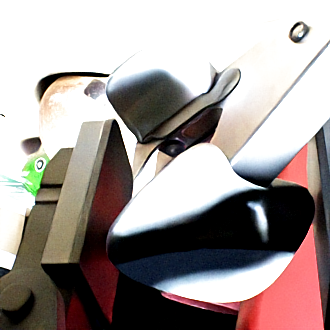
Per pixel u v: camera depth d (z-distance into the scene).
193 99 0.112
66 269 0.088
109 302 0.103
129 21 0.256
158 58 0.111
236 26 0.239
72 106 0.304
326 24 0.084
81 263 0.088
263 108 0.091
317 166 0.095
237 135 0.094
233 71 0.104
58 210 0.095
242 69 0.103
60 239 0.091
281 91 0.088
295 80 0.086
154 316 5.259
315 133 0.093
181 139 0.120
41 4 0.260
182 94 0.113
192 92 0.111
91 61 0.305
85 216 0.093
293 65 0.088
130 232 0.093
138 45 0.275
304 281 0.207
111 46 0.282
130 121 0.125
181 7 0.235
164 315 5.187
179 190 0.091
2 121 0.443
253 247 0.103
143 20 0.252
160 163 0.132
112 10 0.250
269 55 0.094
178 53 0.108
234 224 0.099
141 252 0.097
